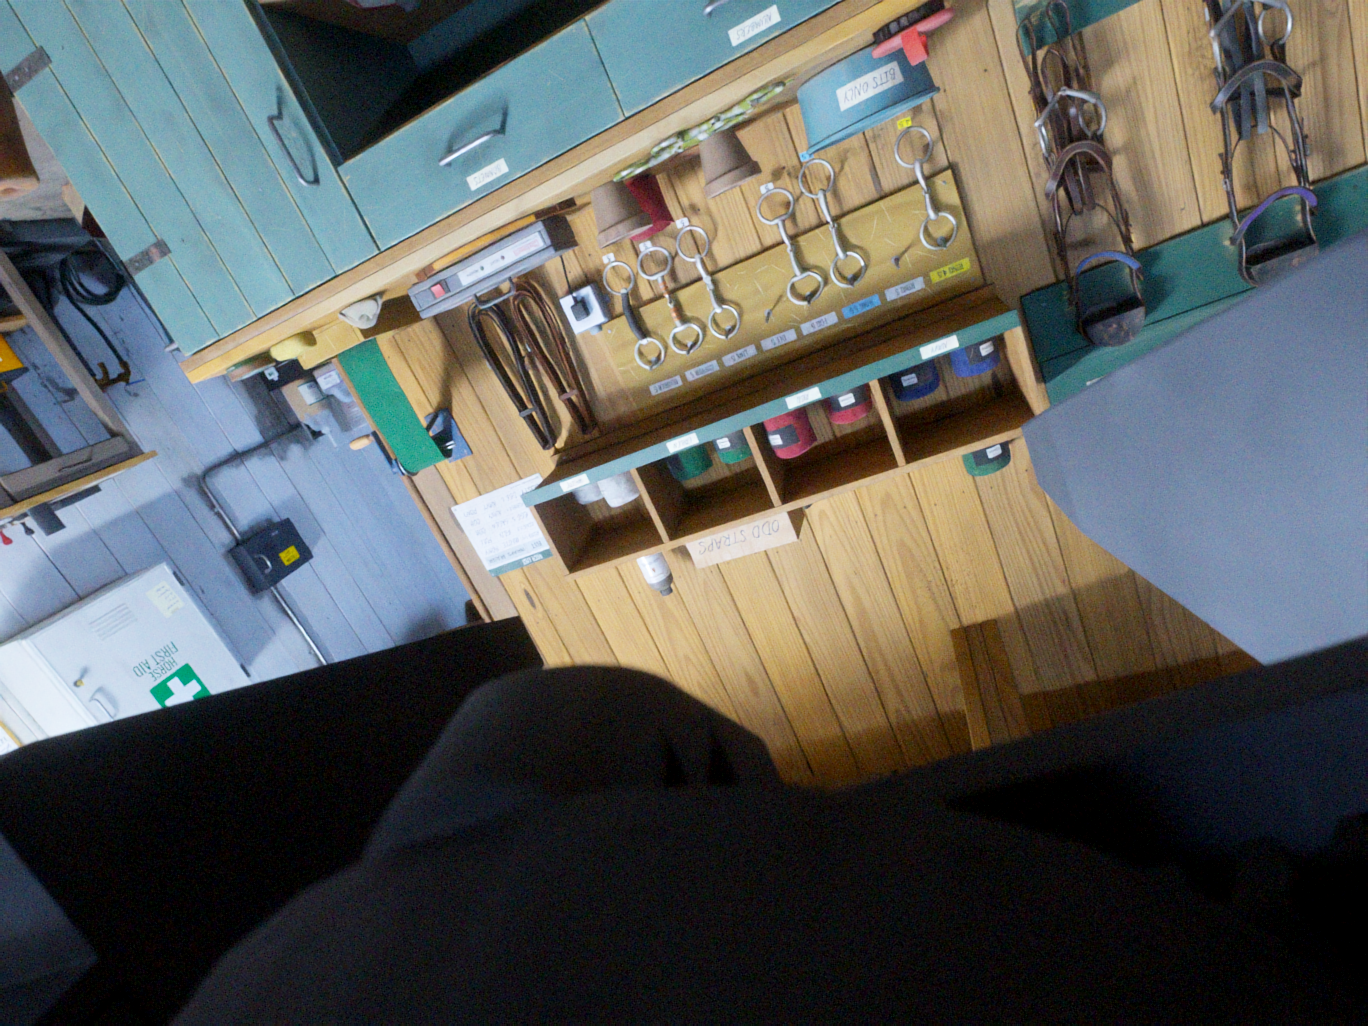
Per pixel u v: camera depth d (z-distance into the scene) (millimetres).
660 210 1566
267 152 1335
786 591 2058
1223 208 1507
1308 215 1432
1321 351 54
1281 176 1470
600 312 1790
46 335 2631
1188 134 1470
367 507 4366
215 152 1352
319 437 4131
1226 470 70
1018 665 2011
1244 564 73
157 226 1433
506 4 1591
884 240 1634
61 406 3008
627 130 1202
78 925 61
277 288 1436
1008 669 1771
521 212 1304
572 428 1983
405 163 1294
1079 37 1448
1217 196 1501
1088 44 1443
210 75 1298
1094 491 97
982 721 1654
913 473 1853
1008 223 1592
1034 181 1553
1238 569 74
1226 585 77
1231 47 1357
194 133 1345
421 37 1649
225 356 1519
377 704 97
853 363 1651
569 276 1821
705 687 2244
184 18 1268
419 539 4689
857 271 1671
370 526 4343
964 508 1864
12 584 2676
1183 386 71
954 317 1641
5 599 2644
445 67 1664
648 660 2243
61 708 2561
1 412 2807
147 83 1324
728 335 1737
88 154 1400
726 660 2190
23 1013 58
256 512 3678
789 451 1660
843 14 1084
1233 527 72
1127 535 93
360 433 4496
